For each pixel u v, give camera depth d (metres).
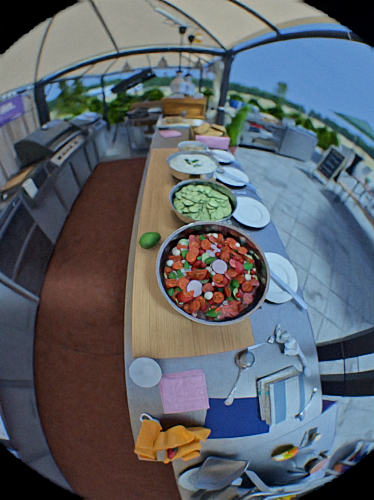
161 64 1.267
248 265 0.492
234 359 0.445
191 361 0.439
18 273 0.945
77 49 0.535
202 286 0.443
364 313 1.312
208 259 0.497
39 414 0.508
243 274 0.482
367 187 2.020
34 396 0.599
